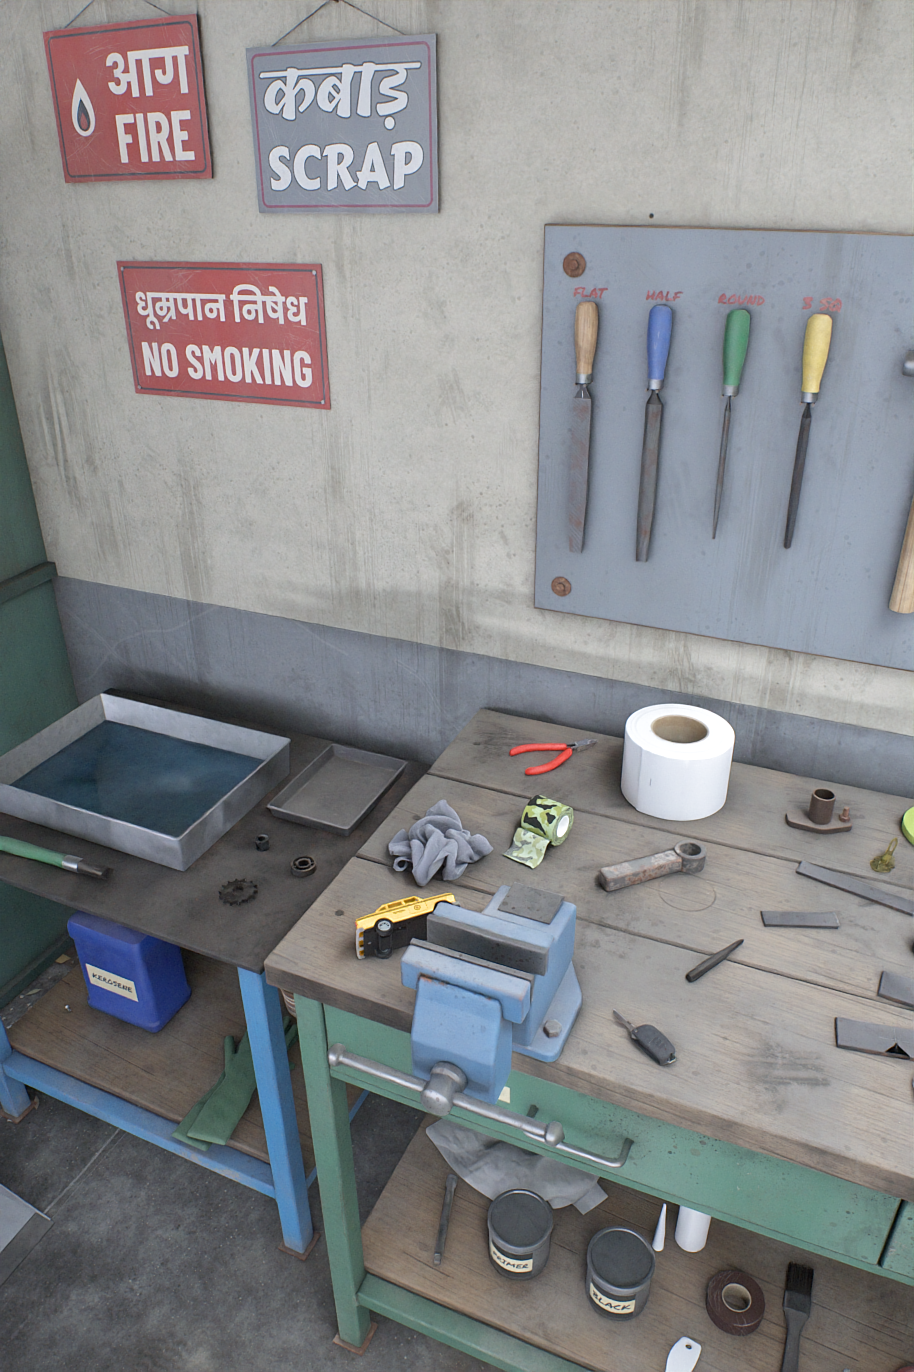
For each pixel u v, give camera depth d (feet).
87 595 6.482
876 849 4.294
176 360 5.353
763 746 4.926
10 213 5.386
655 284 4.110
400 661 5.640
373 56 4.193
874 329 3.840
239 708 6.353
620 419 4.430
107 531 6.149
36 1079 5.976
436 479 5.027
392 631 5.570
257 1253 5.515
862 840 4.353
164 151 4.802
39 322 5.642
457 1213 5.122
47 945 7.160
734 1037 3.371
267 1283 5.358
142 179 4.921
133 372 5.510
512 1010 2.880
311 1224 5.526
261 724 6.228
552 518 4.785
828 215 3.785
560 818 4.279
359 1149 6.130
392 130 4.304
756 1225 3.367
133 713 6.079
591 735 5.188
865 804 4.599
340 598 5.619
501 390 4.671
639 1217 5.086
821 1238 3.255
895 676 4.488
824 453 4.129
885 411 3.956
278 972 3.719
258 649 6.056
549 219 4.231
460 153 4.259
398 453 5.051
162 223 5.021
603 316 4.258
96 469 5.959
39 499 6.277
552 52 3.928
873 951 3.731
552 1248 4.941
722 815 4.538
